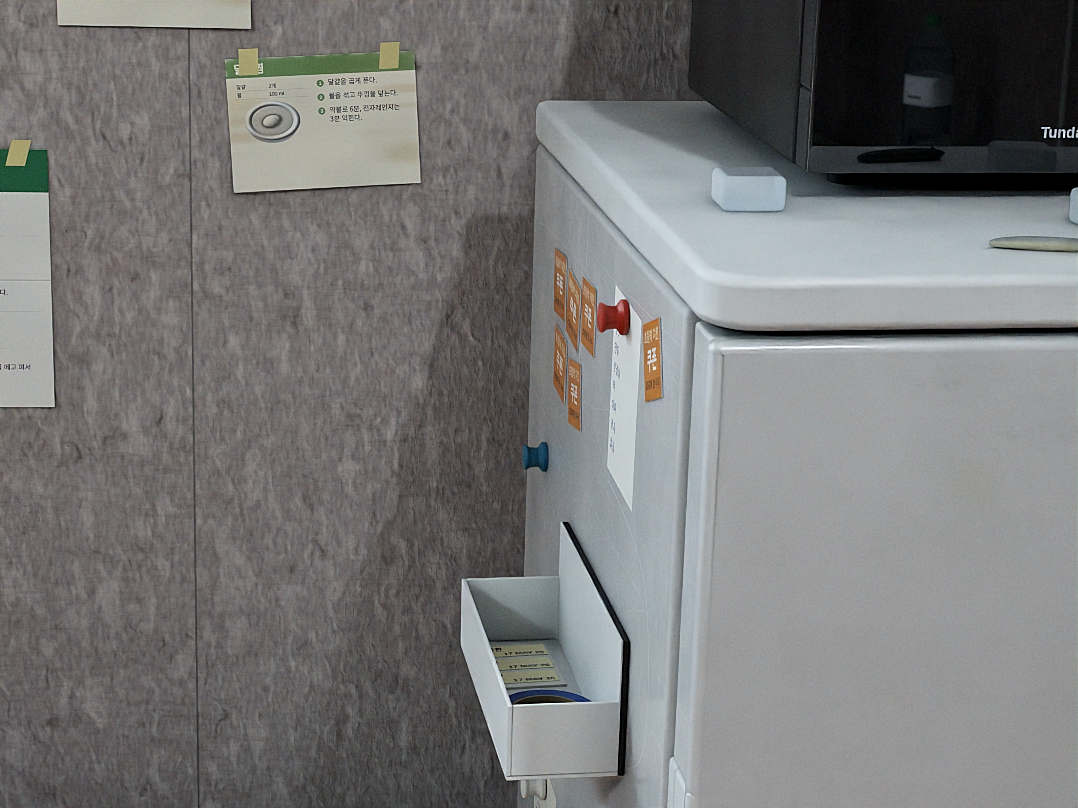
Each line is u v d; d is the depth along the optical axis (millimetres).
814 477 1234
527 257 1897
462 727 2009
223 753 1995
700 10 1652
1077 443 1253
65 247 1859
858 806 1294
